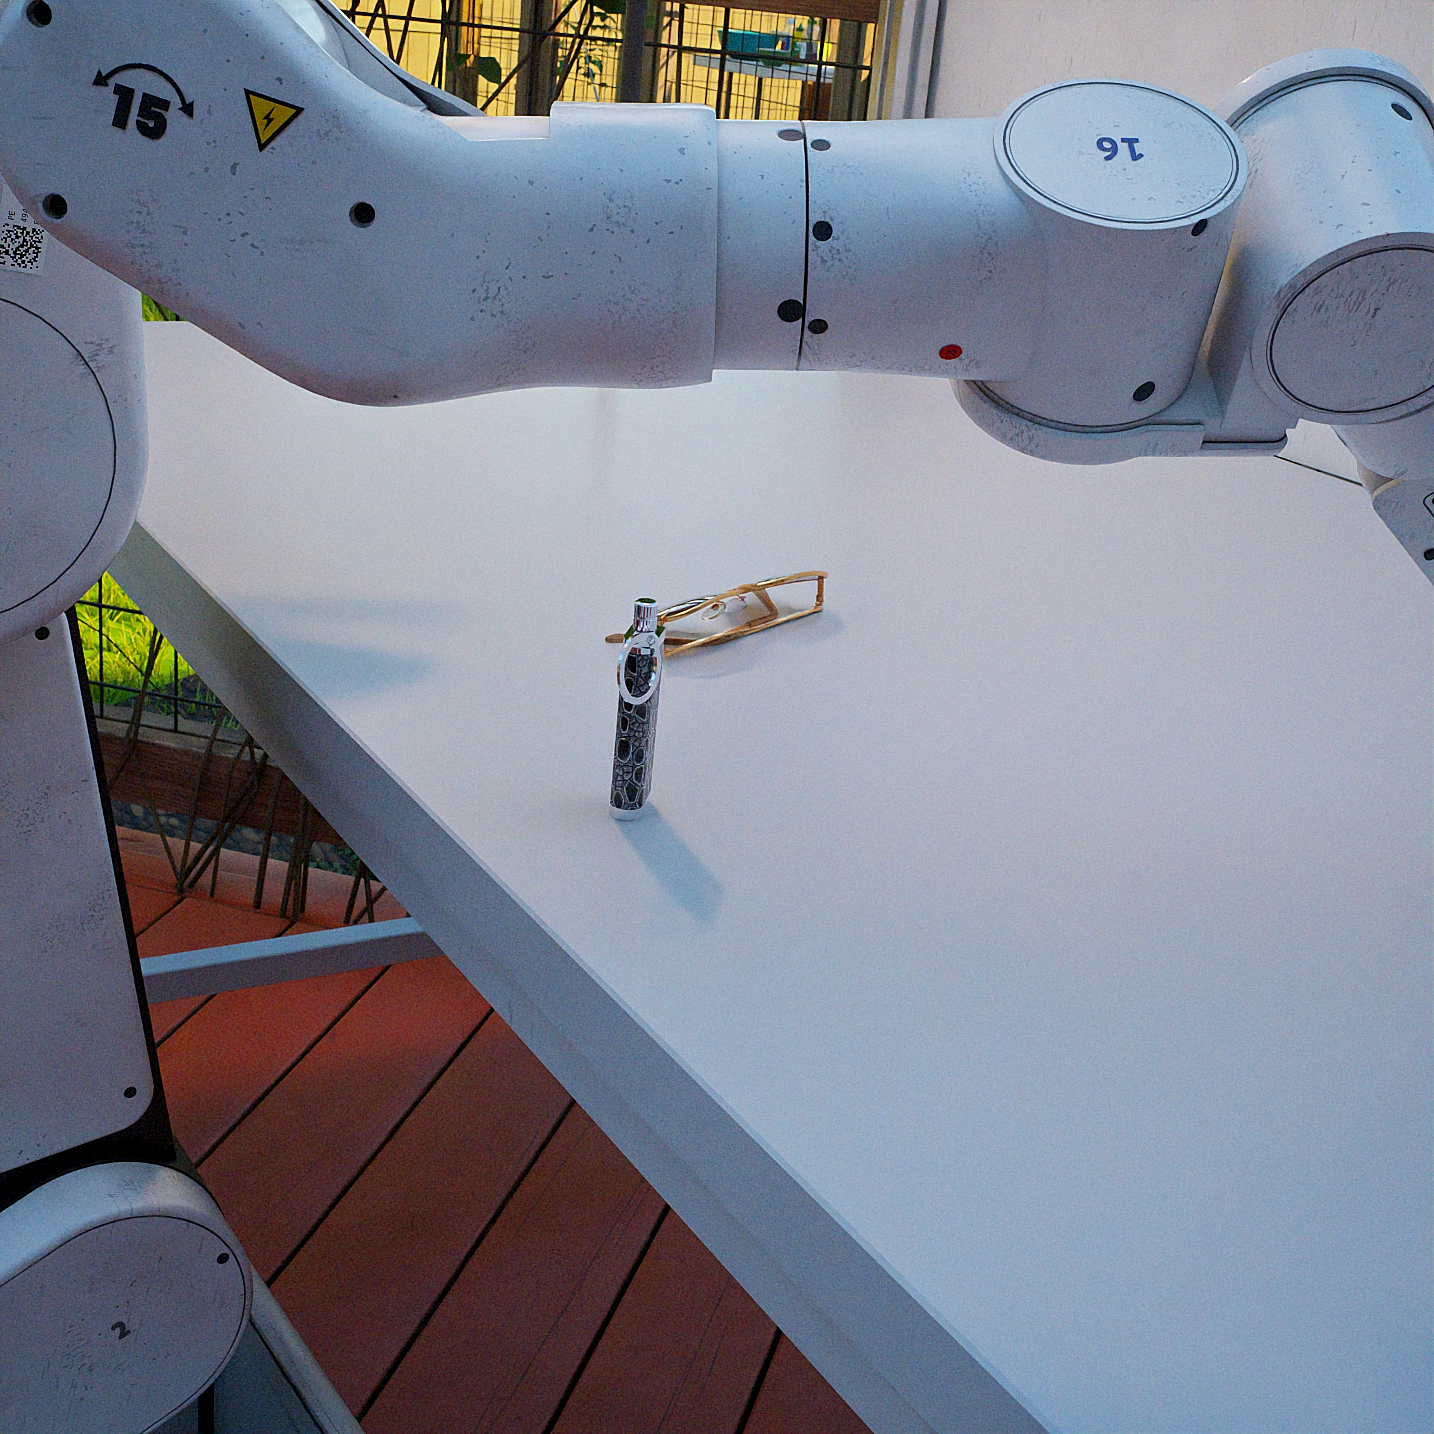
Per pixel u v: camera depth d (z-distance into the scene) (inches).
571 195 22.83
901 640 40.73
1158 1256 21.44
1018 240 23.25
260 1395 44.61
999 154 23.53
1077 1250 21.41
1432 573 28.76
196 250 22.06
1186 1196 22.59
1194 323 24.31
